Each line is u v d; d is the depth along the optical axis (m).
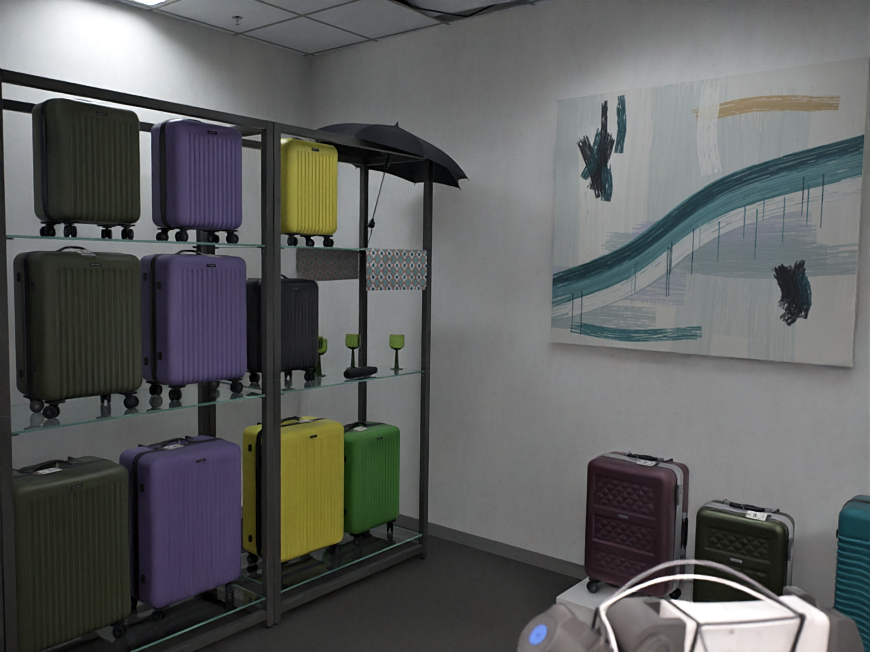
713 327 3.766
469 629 3.715
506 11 4.465
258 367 3.807
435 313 4.908
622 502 3.628
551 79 4.304
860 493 3.438
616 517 3.648
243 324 3.575
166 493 3.343
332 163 3.955
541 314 4.421
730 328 3.715
